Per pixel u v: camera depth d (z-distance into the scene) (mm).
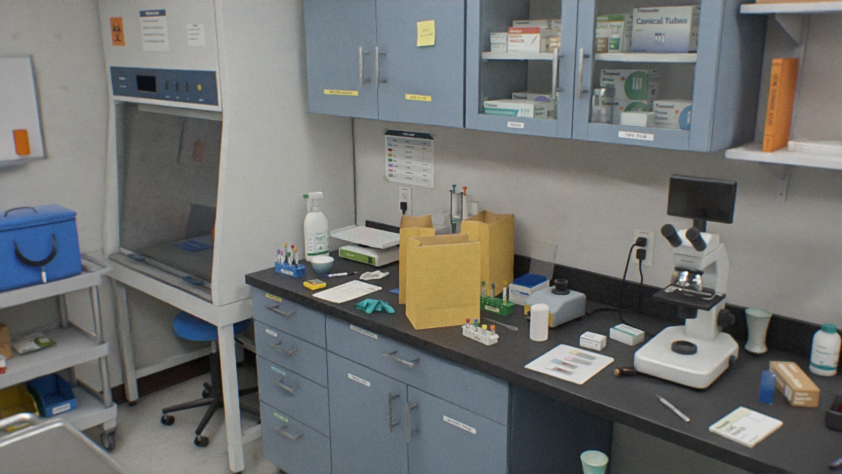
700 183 1902
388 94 2612
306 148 3072
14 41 3132
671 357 1966
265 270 2906
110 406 3268
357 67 2693
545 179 2614
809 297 2084
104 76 3432
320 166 3143
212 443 3396
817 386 1920
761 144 2029
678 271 1932
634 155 2364
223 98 2785
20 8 3127
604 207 2475
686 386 1924
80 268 3133
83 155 3425
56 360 3039
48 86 3262
